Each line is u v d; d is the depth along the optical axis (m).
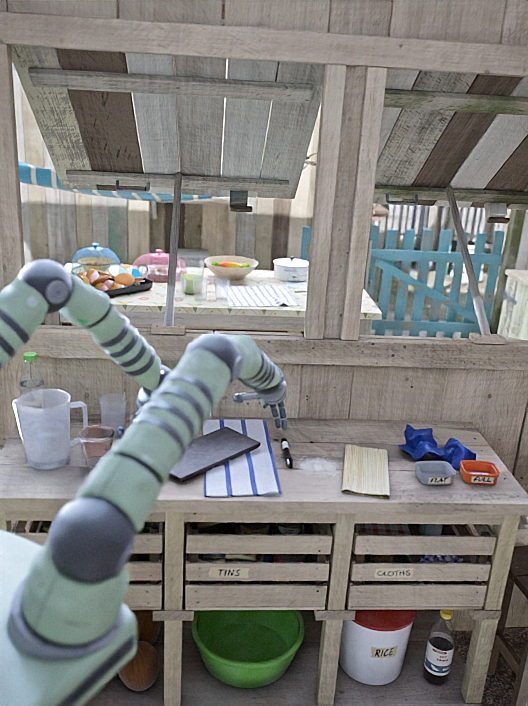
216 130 2.151
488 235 8.082
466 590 1.860
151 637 2.089
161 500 1.680
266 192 2.534
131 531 1.025
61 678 1.011
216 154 2.285
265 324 3.527
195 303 3.459
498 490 1.806
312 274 1.971
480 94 1.967
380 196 2.518
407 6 1.769
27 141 5.784
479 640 1.927
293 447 1.965
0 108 1.766
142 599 1.801
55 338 1.978
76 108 2.045
